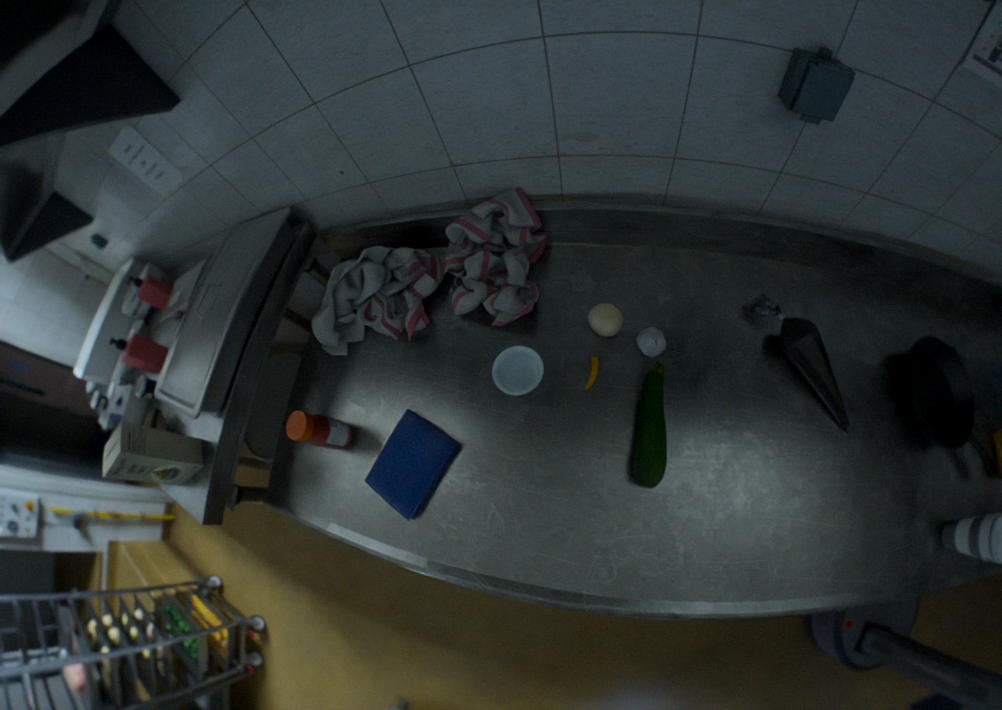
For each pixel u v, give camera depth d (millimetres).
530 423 510
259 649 1242
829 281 452
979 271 255
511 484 482
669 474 430
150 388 611
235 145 442
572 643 1025
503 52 303
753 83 251
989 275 240
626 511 427
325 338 625
